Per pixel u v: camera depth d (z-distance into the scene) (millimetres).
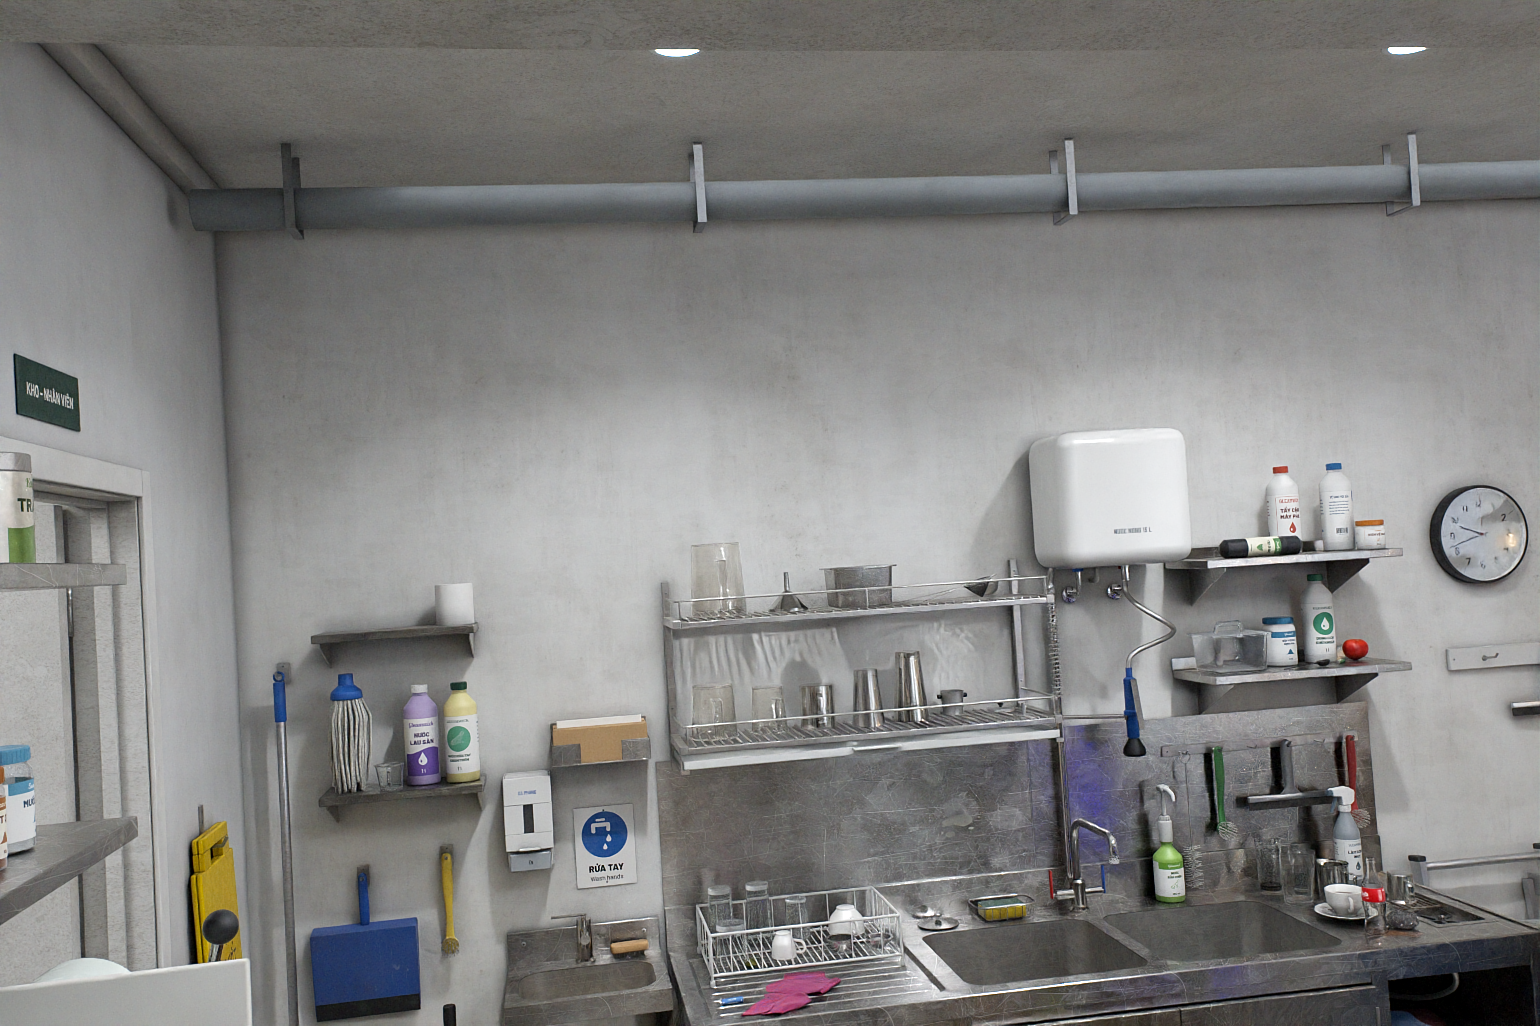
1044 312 3624
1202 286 3704
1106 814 3597
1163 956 3460
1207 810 3645
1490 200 3860
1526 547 3794
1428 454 3799
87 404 2284
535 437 3383
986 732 3451
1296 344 3745
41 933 2422
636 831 3389
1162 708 3639
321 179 3162
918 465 3549
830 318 3524
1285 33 2123
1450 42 2218
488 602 3349
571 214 3009
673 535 3433
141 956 2489
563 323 3406
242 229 2917
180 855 2683
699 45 2011
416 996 3258
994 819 3544
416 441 3334
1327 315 3763
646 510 3424
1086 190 3205
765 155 3176
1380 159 3576
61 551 2472
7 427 1941
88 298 2323
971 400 3580
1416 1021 3233
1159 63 2730
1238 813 3660
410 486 3328
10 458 1464
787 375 3499
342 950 3209
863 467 3524
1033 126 3086
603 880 3367
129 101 2498
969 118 2998
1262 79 2872
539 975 3249
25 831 1409
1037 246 3628
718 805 3423
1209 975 2973
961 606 3273
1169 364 3679
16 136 2048
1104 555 3334
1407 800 3749
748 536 3465
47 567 1348
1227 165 3530
